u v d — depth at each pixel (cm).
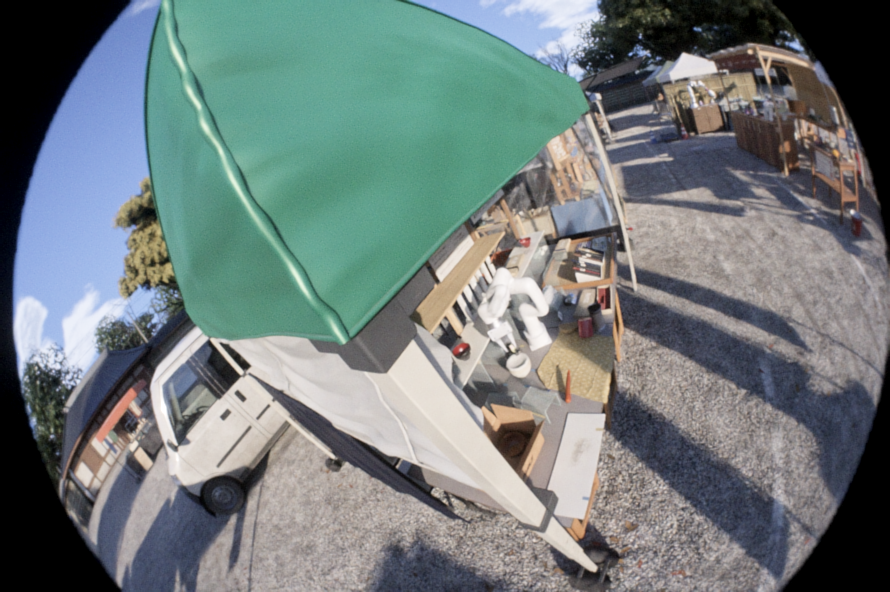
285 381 90.2
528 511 31.2
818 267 111.1
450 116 23.3
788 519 38.3
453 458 24.5
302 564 150.5
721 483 86.3
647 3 932.7
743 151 341.3
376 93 17.2
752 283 161.6
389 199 17.4
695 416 126.2
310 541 170.9
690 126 565.7
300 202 12.8
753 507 62.9
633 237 319.3
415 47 20.4
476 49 30.6
